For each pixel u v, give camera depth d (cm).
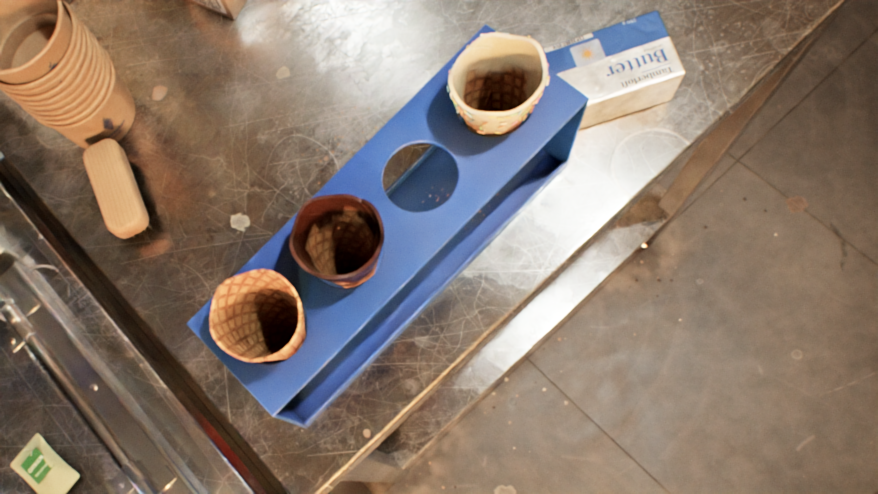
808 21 55.5
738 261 137.0
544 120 47.2
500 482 137.1
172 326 61.1
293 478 56.1
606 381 137.2
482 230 56.9
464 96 49.0
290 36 65.1
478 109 51.5
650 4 58.5
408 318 55.6
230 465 57.4
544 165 57.0
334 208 47.0
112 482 55.7
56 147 67.8
